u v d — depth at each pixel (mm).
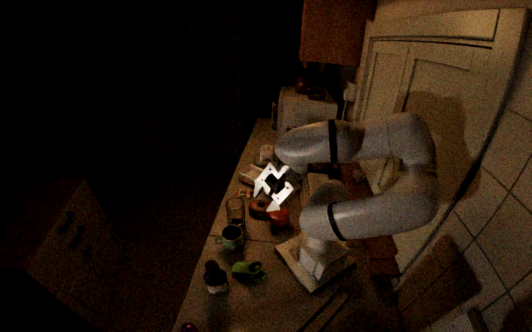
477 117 290
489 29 231
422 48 470
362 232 333
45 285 680
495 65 236
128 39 1616
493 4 216
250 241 698
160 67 1944
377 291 537
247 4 3951
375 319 468
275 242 699
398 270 519
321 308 275
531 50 170
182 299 1305
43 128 1824
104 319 1062
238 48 2185
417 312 402
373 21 787
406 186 285
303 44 977
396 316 467
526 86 191
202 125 2787
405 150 325
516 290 181
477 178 297
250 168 1016
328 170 1081
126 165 2752
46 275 705
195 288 543
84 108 2424
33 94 1934
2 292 623
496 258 232
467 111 332
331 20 893
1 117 1607
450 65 370
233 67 2329
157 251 1627
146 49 1672
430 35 406
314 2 854
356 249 670
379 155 360
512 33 188
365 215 318
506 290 198
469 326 224
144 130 2162
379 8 711
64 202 957
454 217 348
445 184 378
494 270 231
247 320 477
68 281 850
